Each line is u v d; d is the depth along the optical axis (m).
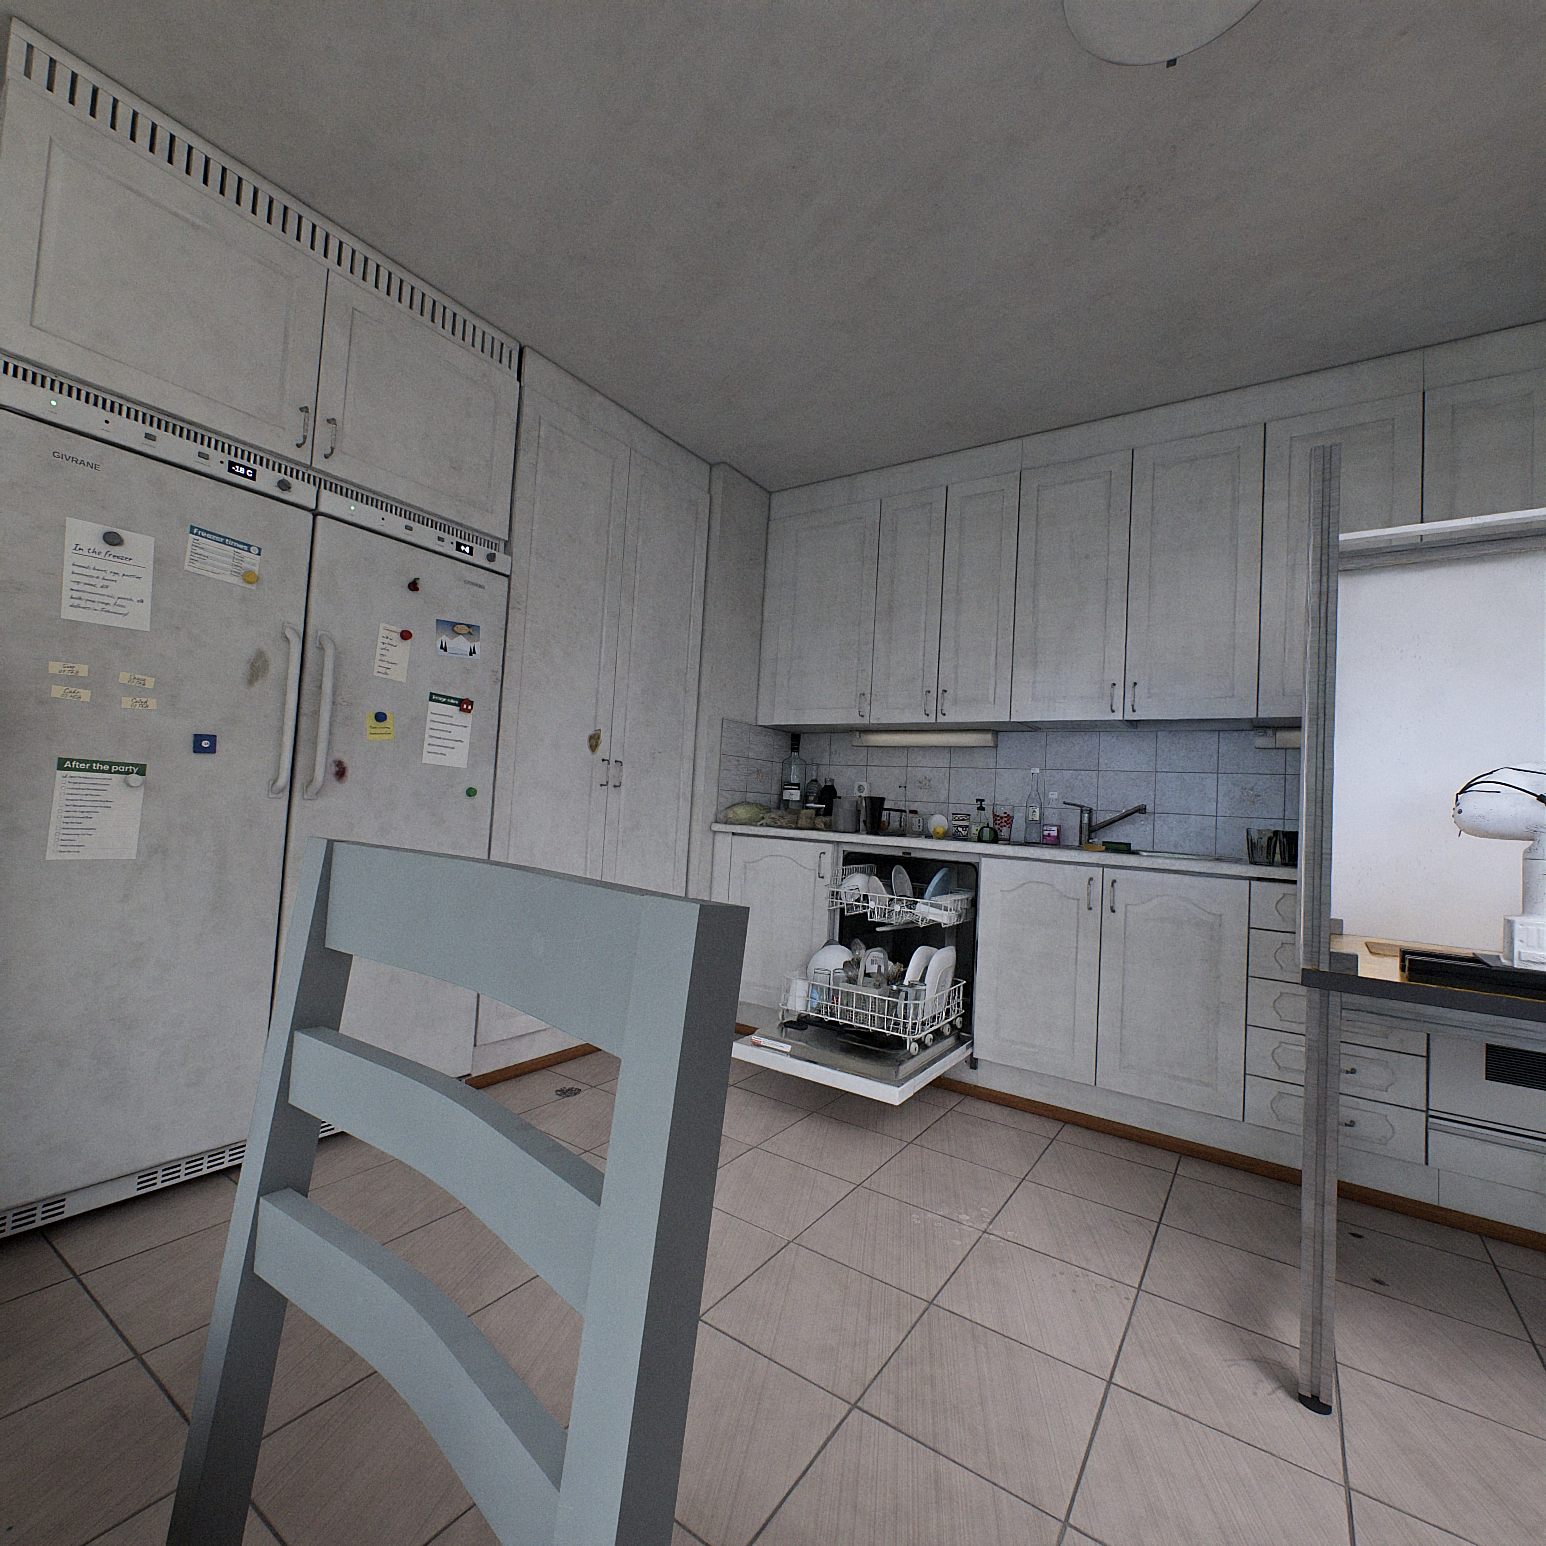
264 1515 1.021
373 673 2.092
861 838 2.910
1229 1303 1.600
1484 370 2.224
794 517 3.559
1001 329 2.339
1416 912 1.810
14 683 1.502
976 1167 2.153
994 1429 1.234
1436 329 2.224
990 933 2.637
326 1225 0.491
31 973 1.531
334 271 2.057
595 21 1.479
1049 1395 1.314
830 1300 1.534
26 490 1.510
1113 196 1.820
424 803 2.225
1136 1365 1.400
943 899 2.659
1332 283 2.064
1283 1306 1.601
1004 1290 1.600
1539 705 1.711
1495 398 2.200
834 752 3.724
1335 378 2.426
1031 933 2.559
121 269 1.668
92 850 1.605
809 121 1.668
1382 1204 2.050
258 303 1.890
